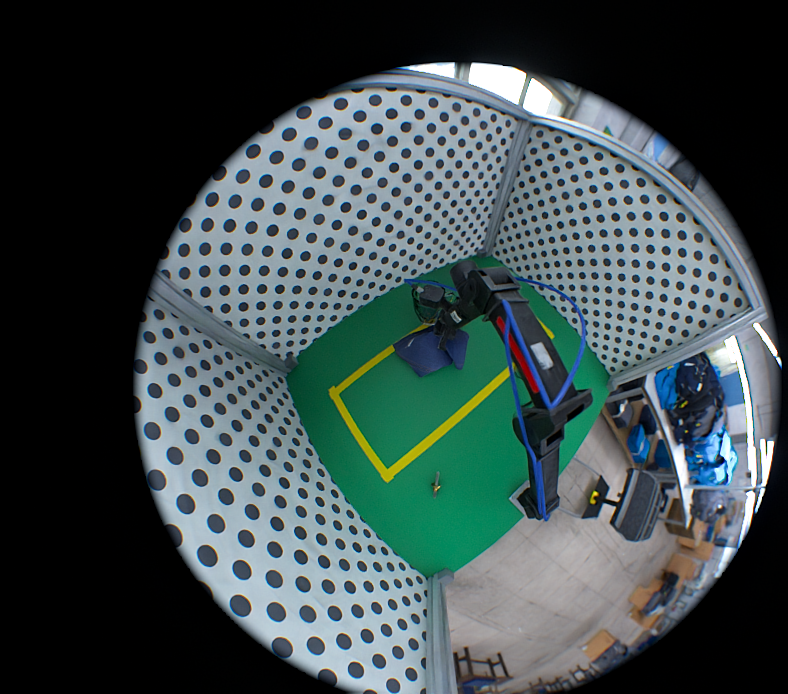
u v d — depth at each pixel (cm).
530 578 98.6
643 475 67.8
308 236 22.2
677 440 75.5
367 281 48.0
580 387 57.6
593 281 44.7
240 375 22.6
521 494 42.8
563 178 23.8
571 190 25.7
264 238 14.1
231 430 15.0
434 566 34.9
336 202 19.9
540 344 20.5
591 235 33.4
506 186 36.6
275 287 25.0
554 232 42.6
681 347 26.5
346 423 44.3
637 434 125.2
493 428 49.4
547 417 18.3
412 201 31.6
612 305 44.1
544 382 19.4
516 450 48.3
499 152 23.4
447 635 12.8
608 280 39.6
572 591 89.9
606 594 81.3
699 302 15.3
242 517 8.7
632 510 60.2
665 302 26.0
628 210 18.1
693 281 14.2
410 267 55.6
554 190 29.4
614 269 35.2
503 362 55.9
